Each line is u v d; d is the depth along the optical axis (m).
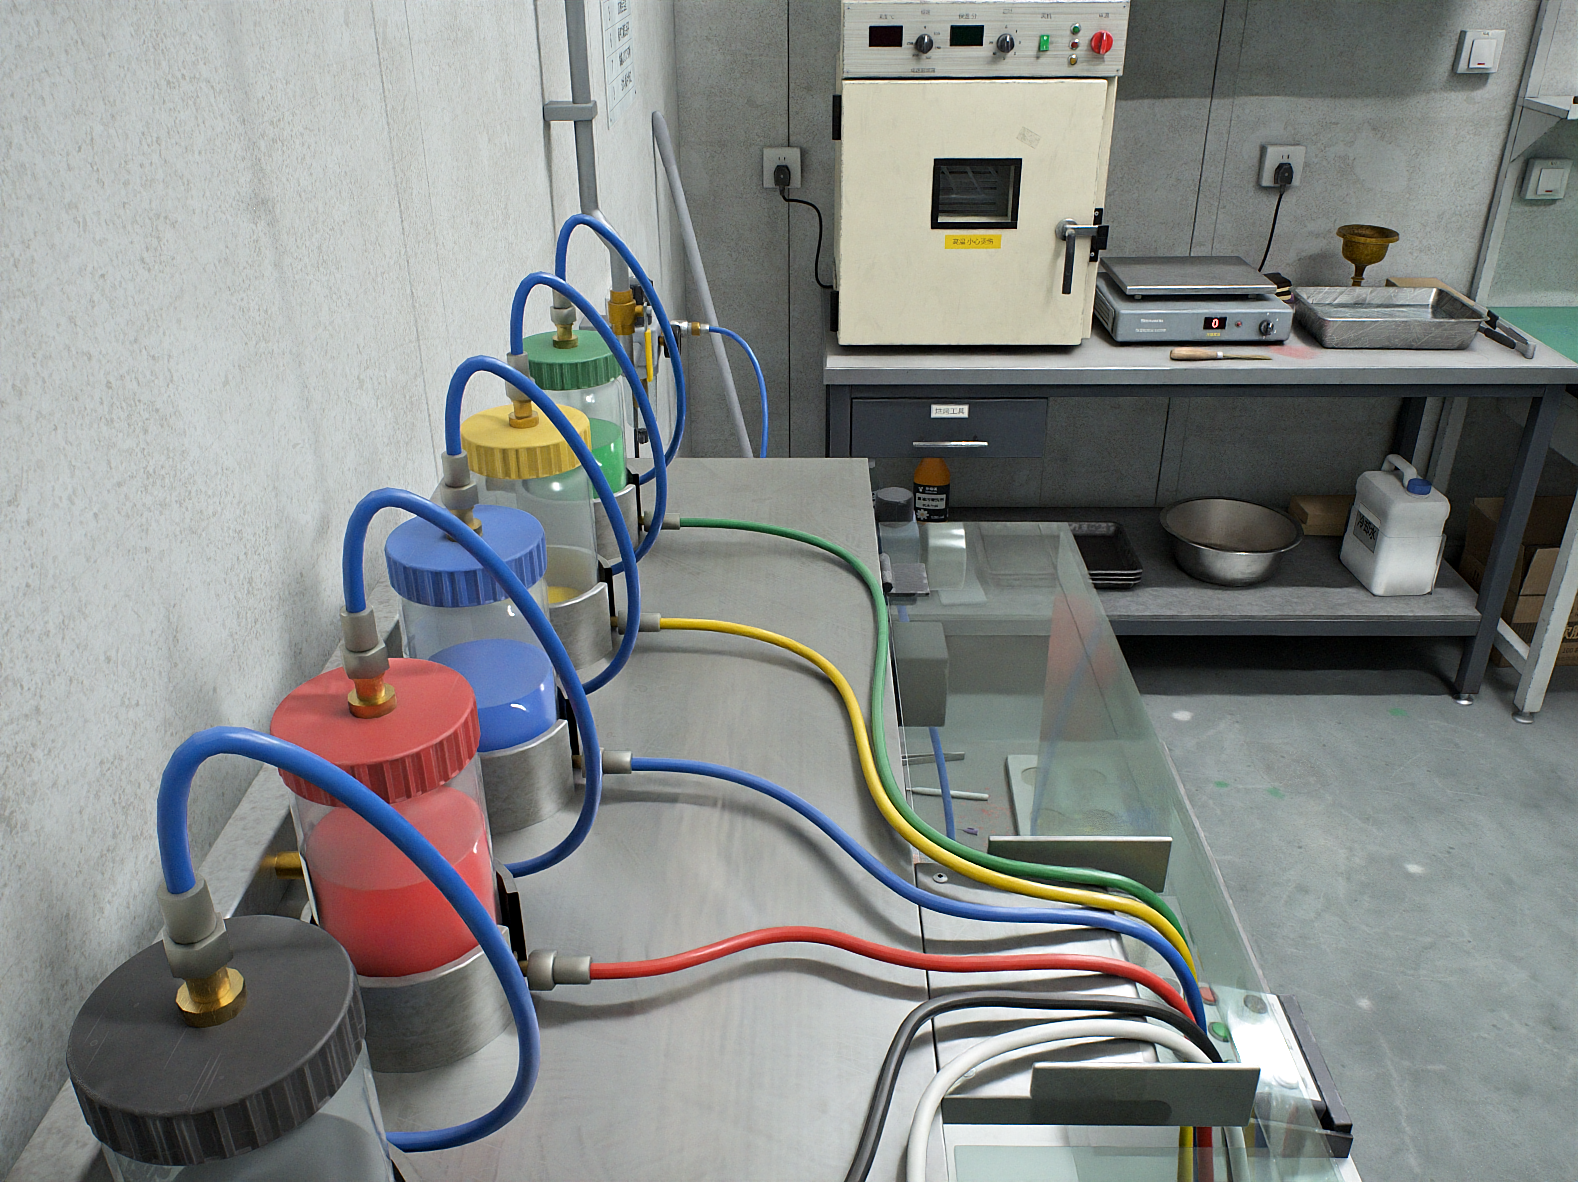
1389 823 2.614
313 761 0.292
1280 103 2.963
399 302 0.929
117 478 0.548
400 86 0.931
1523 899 2.414
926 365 2.635
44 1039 0.496
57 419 0.504
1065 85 2.435
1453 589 2.993
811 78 2.953
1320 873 2.482
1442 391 2.646
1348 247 2.916
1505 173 2.979
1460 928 2.348
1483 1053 2.094
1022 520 3.210
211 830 0.635
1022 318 2.642
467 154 1.117
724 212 3.094
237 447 0.664
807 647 0.688
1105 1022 0.459
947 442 2.667
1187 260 2.909
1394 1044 2.112
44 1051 0.496
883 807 0.563
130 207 0.558
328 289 0.791
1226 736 2.888
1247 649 3.220
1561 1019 2.157
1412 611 2.903
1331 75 2.934
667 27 2.750
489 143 1.195
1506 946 2.307
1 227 0.468
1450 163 3.019
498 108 1.230
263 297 0.695
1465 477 3.381
